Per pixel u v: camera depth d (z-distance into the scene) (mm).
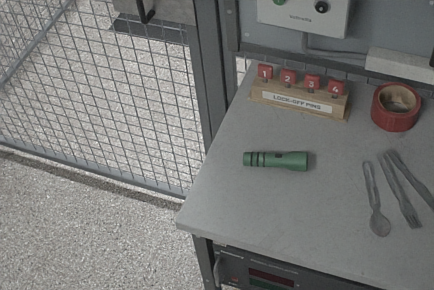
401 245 945
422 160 1055
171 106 2352
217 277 1098
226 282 1183
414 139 1088
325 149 1088
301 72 1226
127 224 2004
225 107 1480
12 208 2079
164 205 2045
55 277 1885
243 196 1034
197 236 1053
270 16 1037
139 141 2245
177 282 1848
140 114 2336
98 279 1872
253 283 1133
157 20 2715
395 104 1149
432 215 977
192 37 1327
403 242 949
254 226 992
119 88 2442
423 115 1125
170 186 2000
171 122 2296
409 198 1004
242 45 1240
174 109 2340
